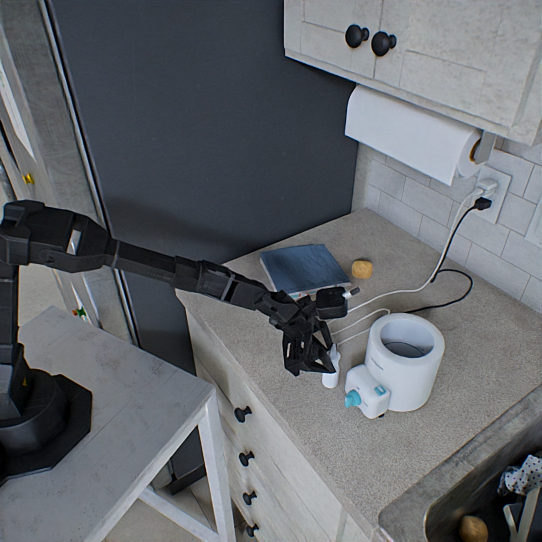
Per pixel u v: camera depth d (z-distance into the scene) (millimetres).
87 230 644
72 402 882
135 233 999
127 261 649
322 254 1192
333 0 787
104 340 1017
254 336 978
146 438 832
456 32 626
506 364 915
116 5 759
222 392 1142
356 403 798
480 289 1090
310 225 1305
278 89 1016
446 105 694
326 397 858
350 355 936
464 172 805
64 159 838
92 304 1033
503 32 568
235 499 1478
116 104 839
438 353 761
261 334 982
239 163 1058
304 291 1082
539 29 534
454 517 819
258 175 1107
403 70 710
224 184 1065
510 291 1068
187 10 825
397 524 681
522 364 915
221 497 1147
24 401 791
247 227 1174
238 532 1548
